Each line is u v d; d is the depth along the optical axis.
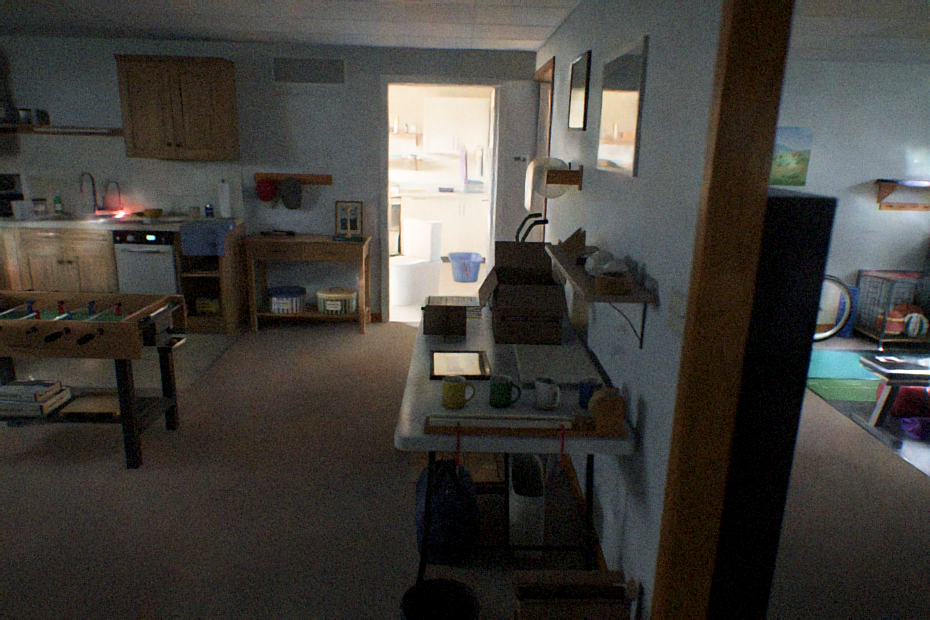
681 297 1.694
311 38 4.899
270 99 5.364
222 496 3.001
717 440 1.657
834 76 5.365
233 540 2.682
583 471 2.951
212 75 4.998
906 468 3.451
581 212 3.153
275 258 5.322
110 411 3.291
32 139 5.417
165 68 4.982
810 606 2.395
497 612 2.319
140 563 2.524
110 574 2.457
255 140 5.447
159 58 4.952
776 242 1.599
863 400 4.342
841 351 5.379
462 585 2.059
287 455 3.398
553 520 2.888
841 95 5.404
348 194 5.571
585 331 2.983
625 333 2.272
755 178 1.487
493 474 3.140
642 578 1.999
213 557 2.572
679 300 1.709
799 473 3.365
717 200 1.499
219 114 5.073
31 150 5.440
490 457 3.305
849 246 5.735
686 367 1.623
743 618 1.884
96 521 2.784
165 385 3.573
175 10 3.902
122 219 5.177
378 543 2.690
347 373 4.582
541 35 4.448
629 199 2.261
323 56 5.277
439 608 2.096
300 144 5.459
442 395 2.326
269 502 2.964
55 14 4.168
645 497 1.988
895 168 5.564
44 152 5.445
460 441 2.002
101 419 3.260
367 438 3.613
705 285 1.551
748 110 1.448
